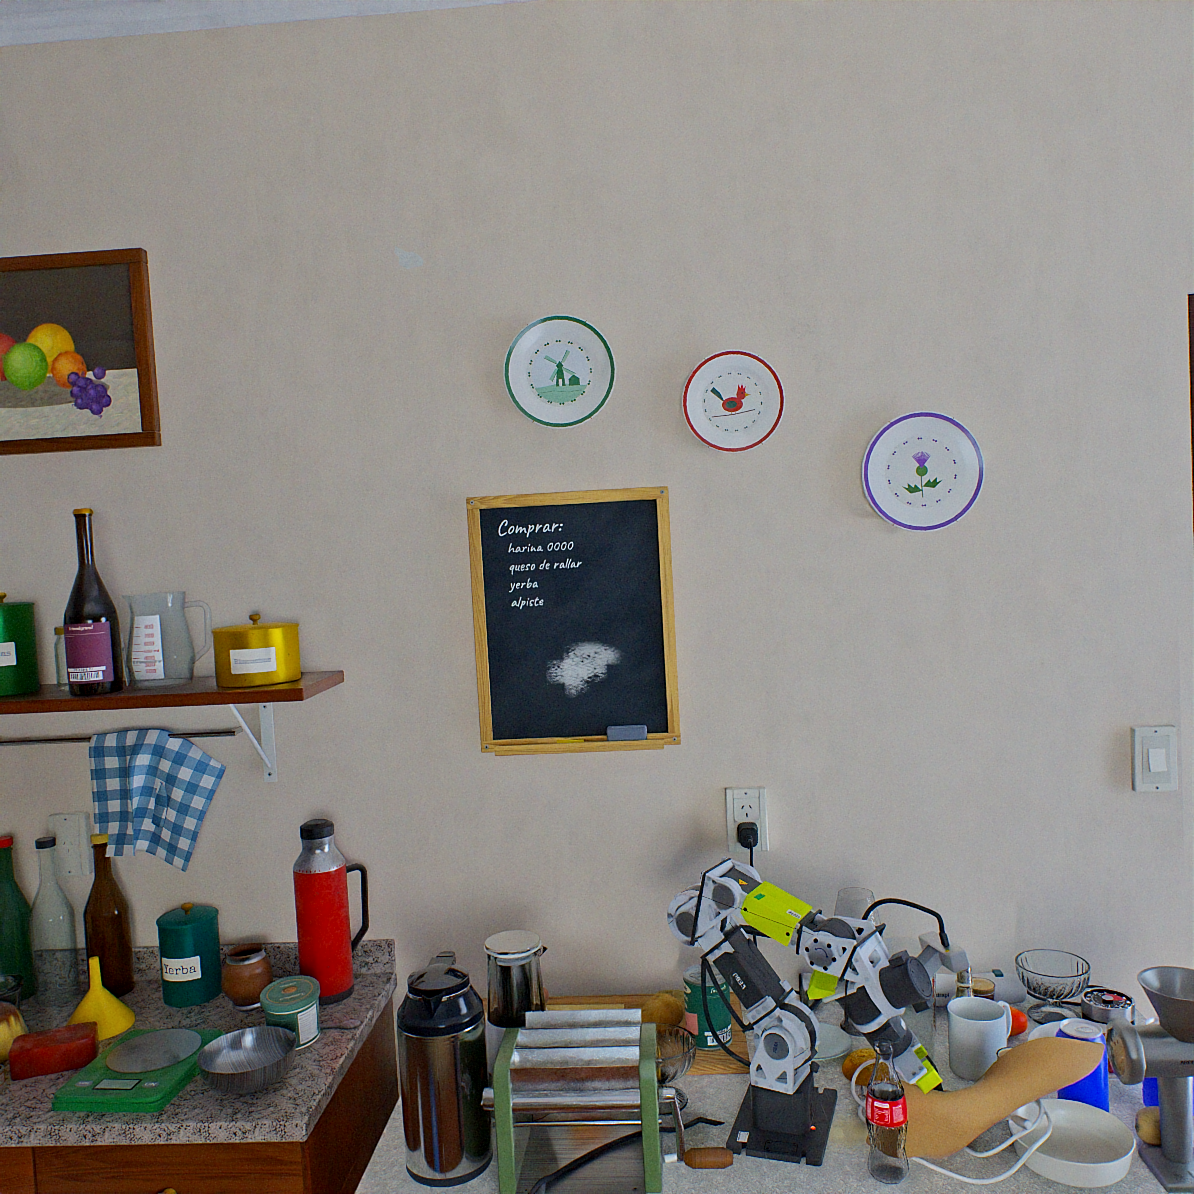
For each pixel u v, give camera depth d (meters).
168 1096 1.505
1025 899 1.863
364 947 1.919
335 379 1.885
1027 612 1.836
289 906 1.944
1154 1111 1.378
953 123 1.799
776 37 1.808
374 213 1.865
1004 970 1.872
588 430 1.864
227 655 1.742
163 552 1.921
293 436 1.895
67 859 1.943
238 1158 1.467
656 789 1.892
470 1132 1.379
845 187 1.815
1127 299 1.798
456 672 1.901
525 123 1.841
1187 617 1.821
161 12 1.853
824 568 1.853
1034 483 1.824
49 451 1.900
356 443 1.889
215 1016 1.781
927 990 1.356
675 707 1.864
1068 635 1.834
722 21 1.812
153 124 1.880
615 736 1.845
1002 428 1.822
